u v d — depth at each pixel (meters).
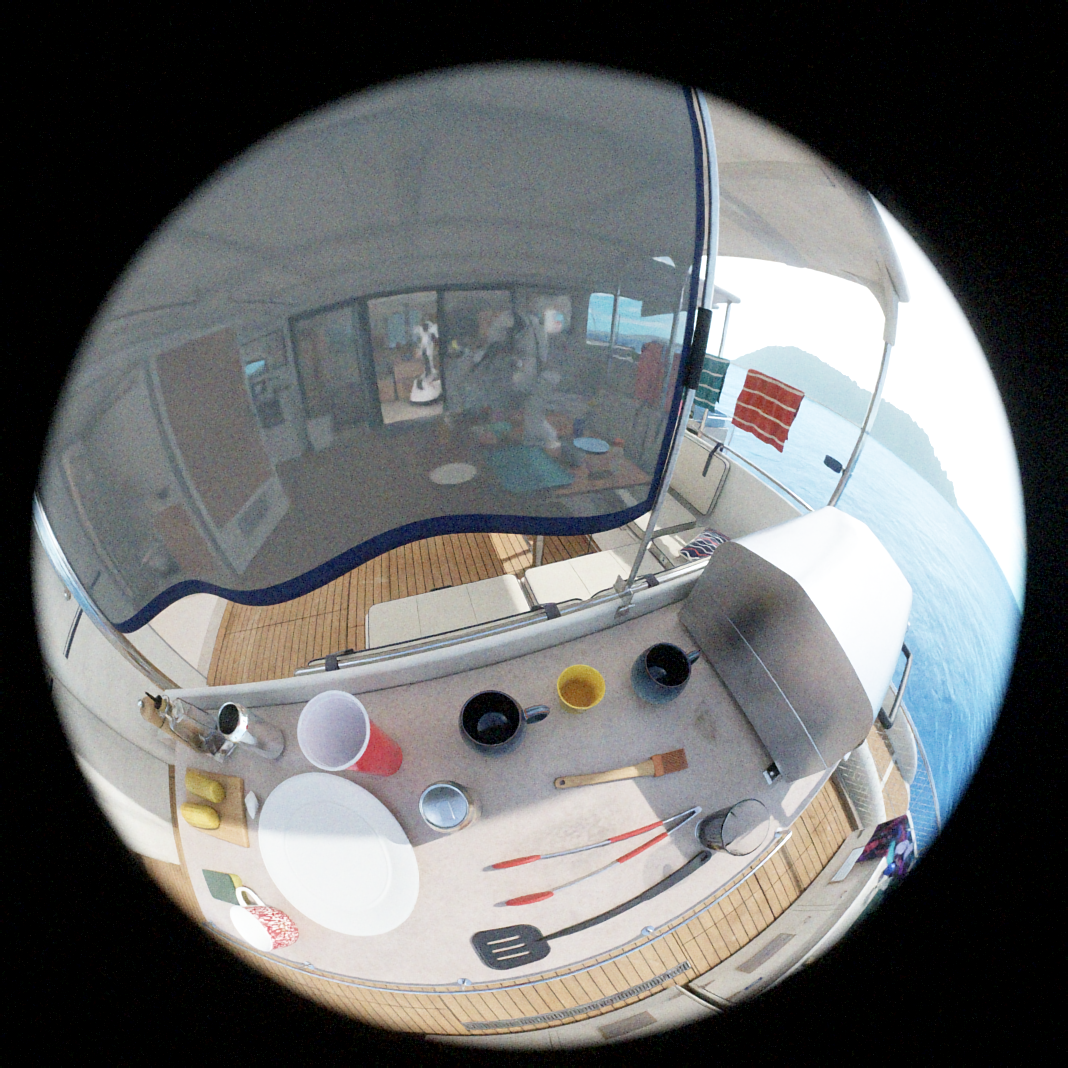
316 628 1.489
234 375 0.129
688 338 0.246
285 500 0.219
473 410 0.265
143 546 0.172
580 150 0.079
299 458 0.211
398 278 0.165
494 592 1.166
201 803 0.172
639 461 0.322
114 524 0.119
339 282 0.143
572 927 0.176
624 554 1.350
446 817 0.234
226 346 0.109
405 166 0.080
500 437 0.284
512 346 0.222
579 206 0.126
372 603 1.658
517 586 1.201
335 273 0.135
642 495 0.371
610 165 0.089
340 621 1.544
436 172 0.094
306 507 0.239
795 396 0.894
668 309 0.203
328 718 0.295
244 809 0.217
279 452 0.194
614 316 0.200
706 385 1.377
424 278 0.172
